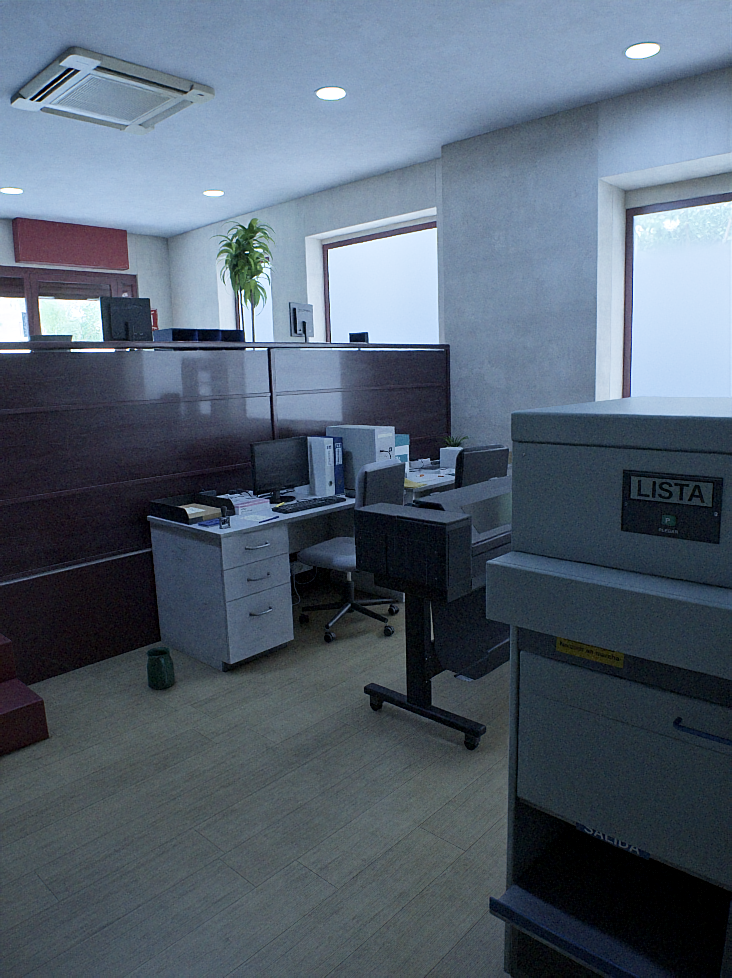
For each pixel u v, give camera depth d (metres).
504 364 5.331
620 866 1.561
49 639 3.363
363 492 3.593
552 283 4.953
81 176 5.839
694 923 1.377
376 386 5.039
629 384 5.170
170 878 1.986
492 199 5.177
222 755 2.658
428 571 2.458
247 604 3.411
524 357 5.203
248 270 6.685
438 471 4.857
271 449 3.894
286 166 5.849
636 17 3.365
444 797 2.352
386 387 5.122
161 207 7.091
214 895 1.916
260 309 8.027
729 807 1.158
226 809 2.317
